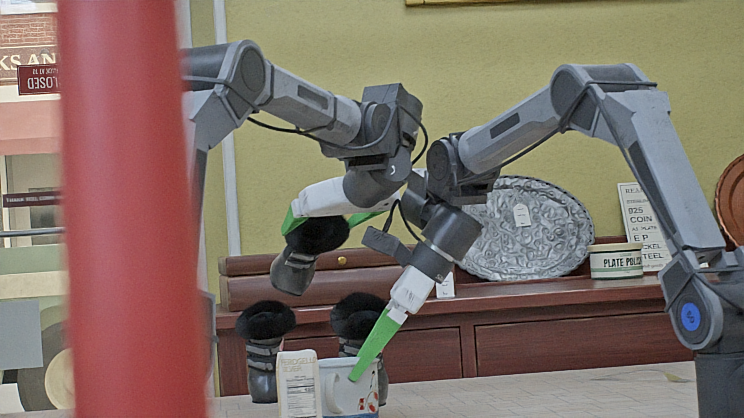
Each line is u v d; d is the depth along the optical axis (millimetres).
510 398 2108
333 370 1881
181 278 183
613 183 3035
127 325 180
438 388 2296
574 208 2999
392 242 1898
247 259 2558
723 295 1454
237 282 2555
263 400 2243
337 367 1879
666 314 2596
